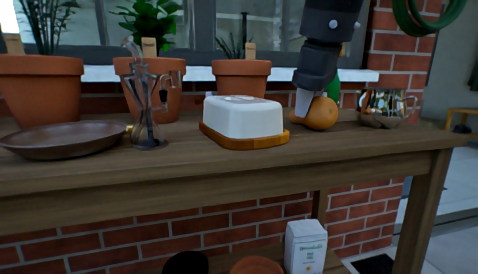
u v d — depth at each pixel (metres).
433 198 0.458
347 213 1.054
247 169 0.313
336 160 0.352
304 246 0.695
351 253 1.135
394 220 1.161
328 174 0.377
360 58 0.877
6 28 0.713
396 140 0.389
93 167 0.267
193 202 0.323
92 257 0.775
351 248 1.125
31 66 0.396
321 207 0.852
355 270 1.061
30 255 0.718
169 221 0.819
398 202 1.134
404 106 0.456
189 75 0.665
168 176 0.285
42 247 0.722
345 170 0.385
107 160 0.289
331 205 1.014
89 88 0.646
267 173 0.344
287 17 0.776
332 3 0.324
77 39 0.826
